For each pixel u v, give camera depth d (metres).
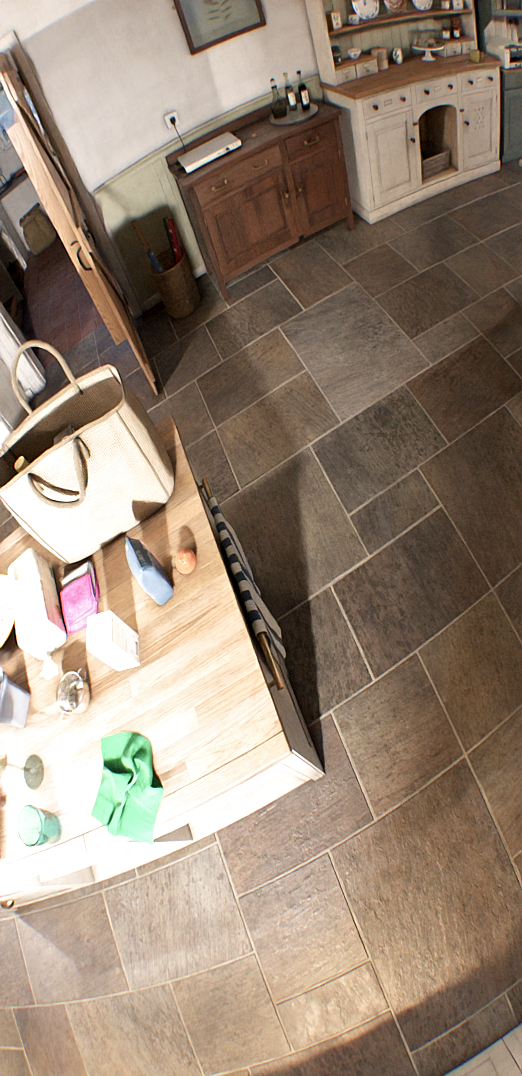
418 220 2.889
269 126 2.486
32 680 1.105
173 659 1.014
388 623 1.793
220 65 2.287
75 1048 1.278
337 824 1.517
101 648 0.931
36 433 1.099
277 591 2.012
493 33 2.405
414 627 1.750
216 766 0.880
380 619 1.811
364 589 1.889
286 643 1.896
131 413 0.990
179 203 2.861
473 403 2.100
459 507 1.899
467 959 1.123
